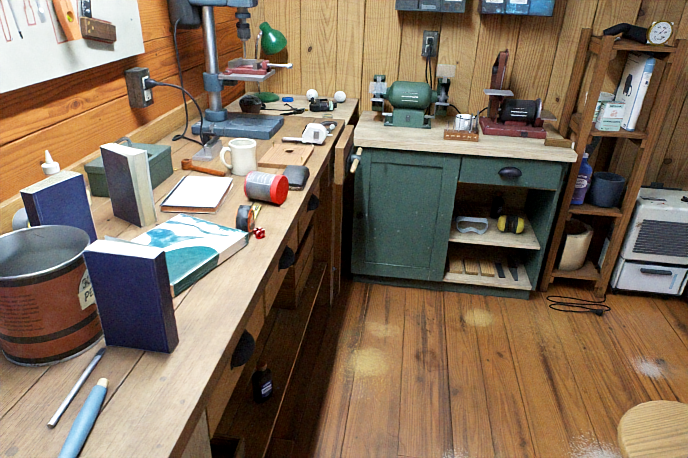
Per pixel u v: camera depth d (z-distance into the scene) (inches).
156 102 68.21
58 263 33.27
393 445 67.23
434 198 89.60
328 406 72.88
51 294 28.04
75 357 30.44
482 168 85.46
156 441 25.28
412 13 92.99
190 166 58.50
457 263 101.23
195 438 31.07
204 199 49.68
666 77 80.10
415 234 93.50
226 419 57.71
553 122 98.51
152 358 30.59
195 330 33.06
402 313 93.33
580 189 92.65
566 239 97.15
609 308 96.49
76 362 30.07
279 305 76.56
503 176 85.60
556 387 77.71
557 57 92.99
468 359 82.76
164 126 69.35
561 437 69.28
